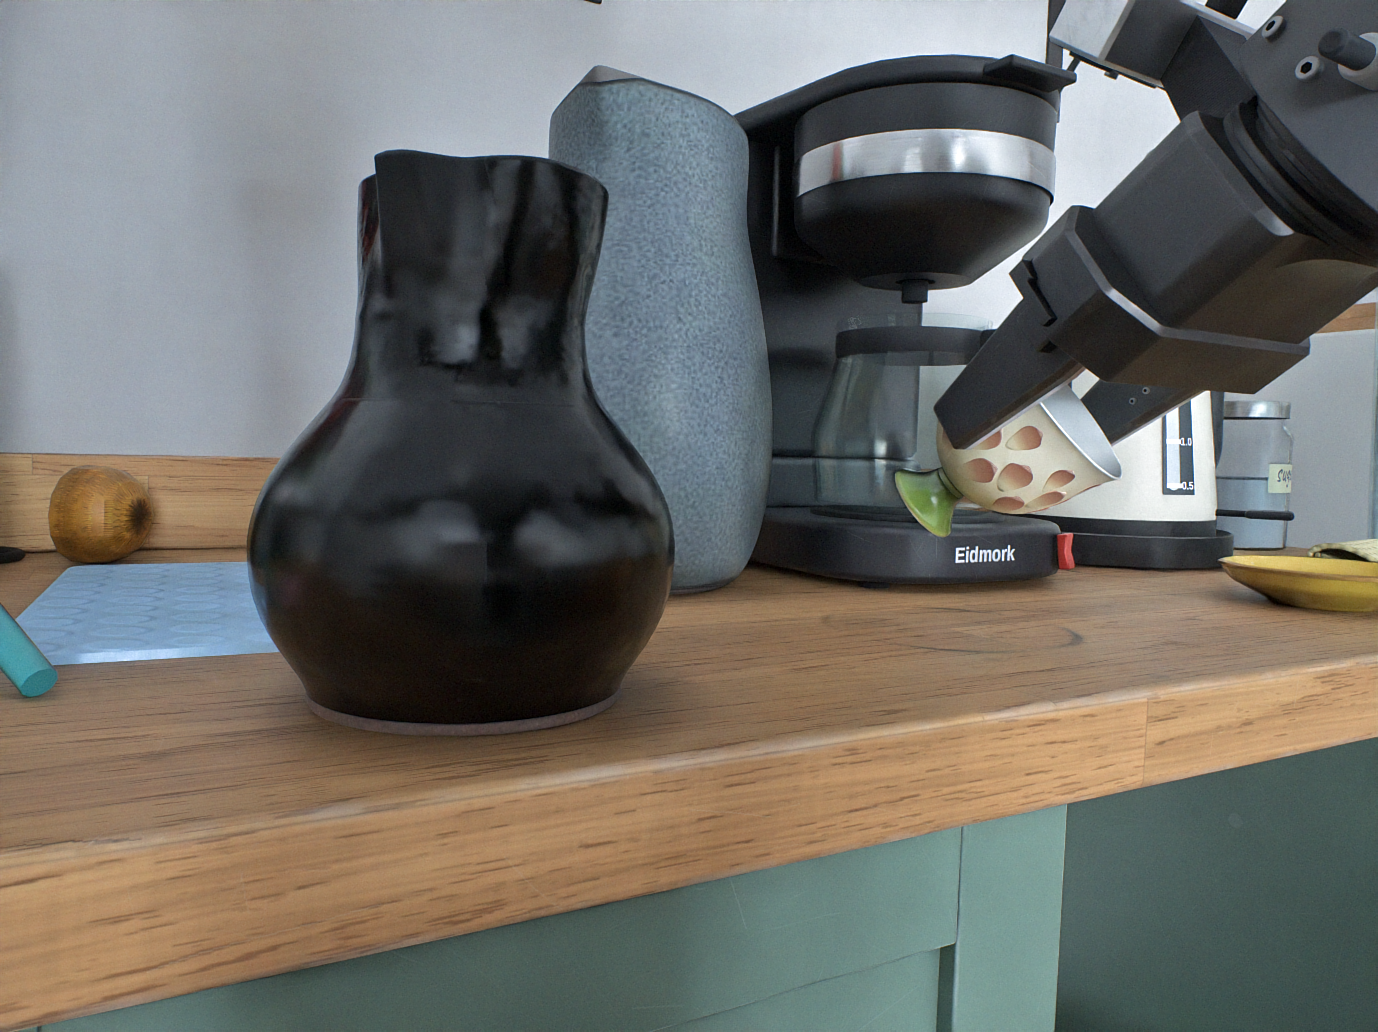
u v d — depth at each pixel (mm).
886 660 361
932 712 291
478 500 238
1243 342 321
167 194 654
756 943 290
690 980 279
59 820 193
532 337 264
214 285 671
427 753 240
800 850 262
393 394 254
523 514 240
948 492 396
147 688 293
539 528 241
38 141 618
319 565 239
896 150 532
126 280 646
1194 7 313
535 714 259
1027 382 335
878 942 312
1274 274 291
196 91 658
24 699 278
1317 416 920
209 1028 219
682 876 245
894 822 277
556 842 228
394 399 253
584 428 265
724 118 494
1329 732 381
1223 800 937
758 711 286
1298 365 934
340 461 246
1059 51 1029
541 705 259
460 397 252
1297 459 936
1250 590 585
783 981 295
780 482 662
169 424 664
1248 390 355
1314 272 297
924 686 323
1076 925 1083
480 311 258
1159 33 313
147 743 242
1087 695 317
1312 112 261
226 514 652
